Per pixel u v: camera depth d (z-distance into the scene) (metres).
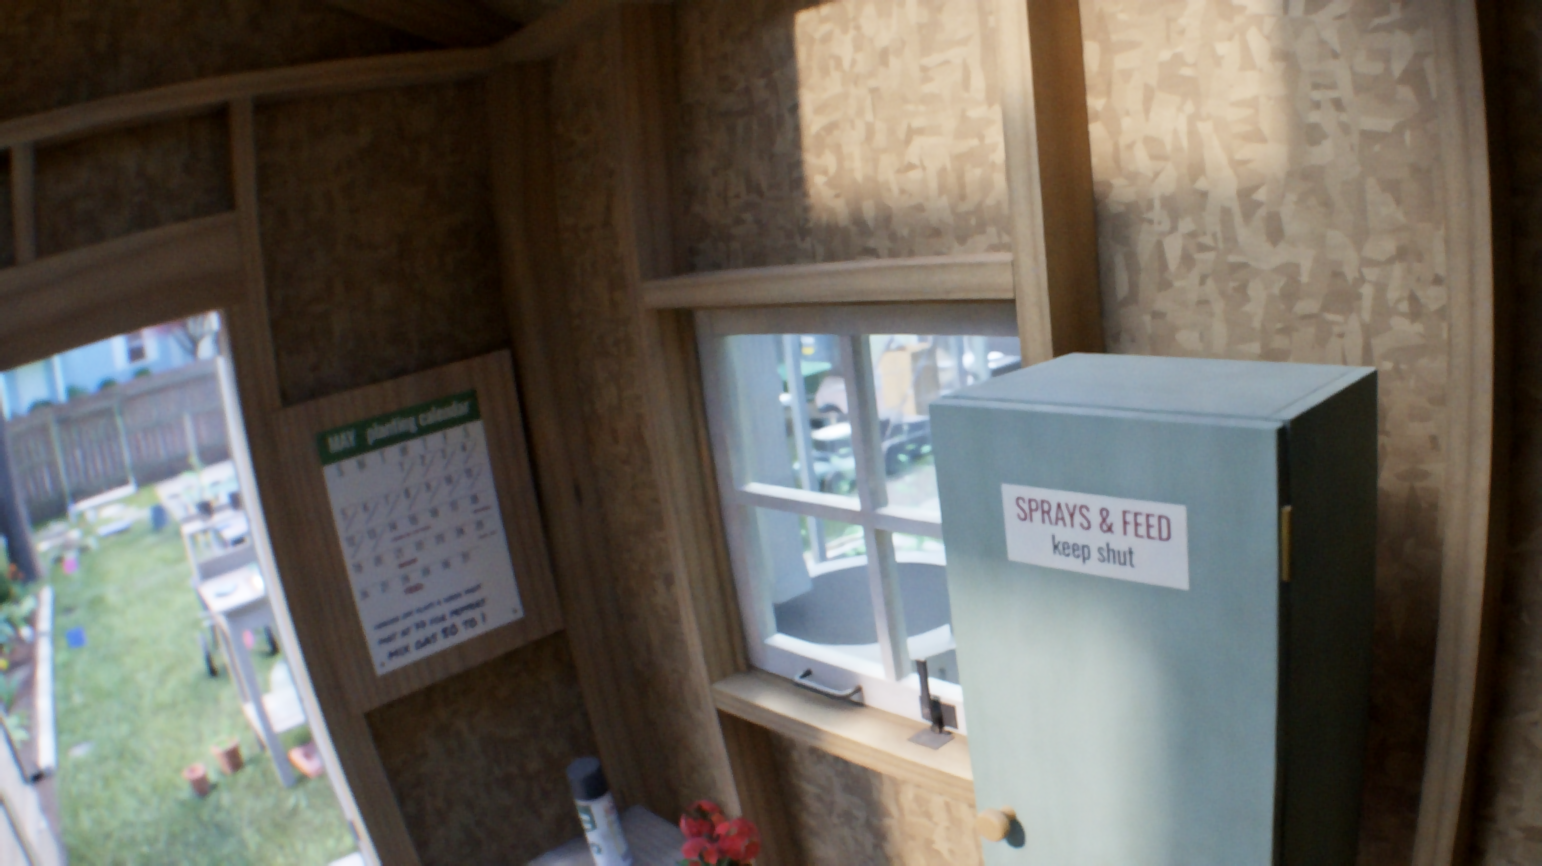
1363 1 0.790
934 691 1.301
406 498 1.402
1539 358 0.795
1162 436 0.680
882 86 1.103
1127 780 0.778
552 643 1.754
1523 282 0.786
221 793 3.178
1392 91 0.802
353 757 1.333
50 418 8.401
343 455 1.302
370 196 1.364
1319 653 0.739
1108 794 0.793
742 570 1.460
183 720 3.700
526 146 1.480
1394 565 0.920
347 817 1.446
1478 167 0.700
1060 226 0.953
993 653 0.821
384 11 1.281
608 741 1.749
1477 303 0.731
